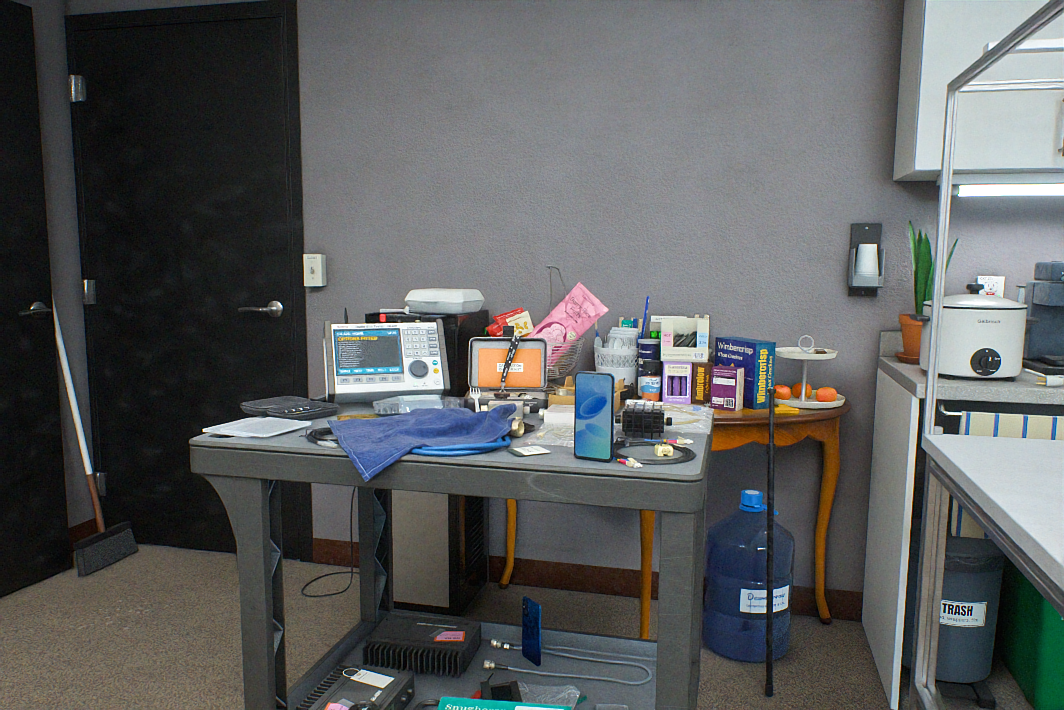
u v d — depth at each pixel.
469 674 2.014
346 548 3.181
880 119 2.538
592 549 2.943
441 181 2.905
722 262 2.707
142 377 3.306
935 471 1.802
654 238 2.750
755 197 2.656
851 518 2.711
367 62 2.915
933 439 1.828
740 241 2.685
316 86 2.973
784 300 2.675
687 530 1.412
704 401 2.531
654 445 1.613
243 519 1.626
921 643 1.904
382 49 2.896
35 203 2.919
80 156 3.246
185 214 3.164
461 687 1.953
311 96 2.983
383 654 2.042
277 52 2.988
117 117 3.183
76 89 3.195
